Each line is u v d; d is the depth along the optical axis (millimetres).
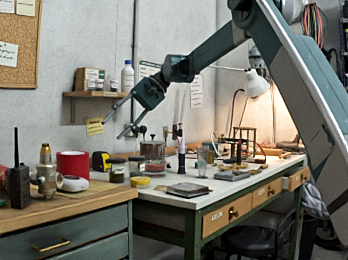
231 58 2504
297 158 1999
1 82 1214
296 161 1974
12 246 789
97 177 1399
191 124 2335
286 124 2303
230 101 2523
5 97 1246
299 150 2258
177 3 2141
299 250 2541
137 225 1270
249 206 1461
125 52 1788
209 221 1177
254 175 1500
